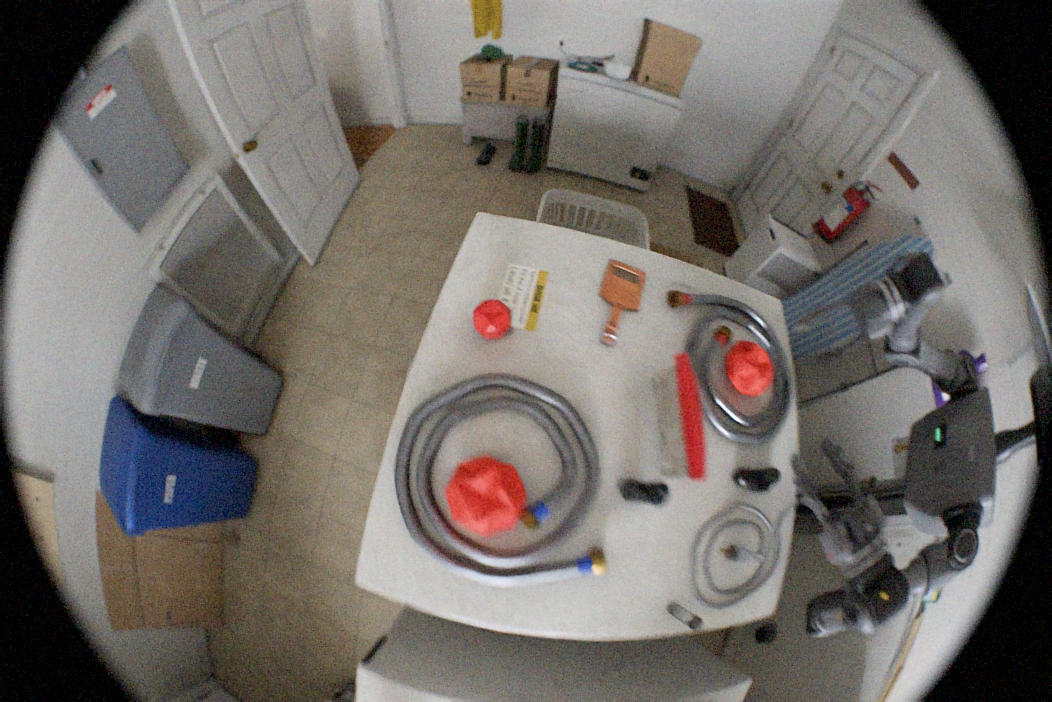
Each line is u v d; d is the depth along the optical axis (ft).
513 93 5.487
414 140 7.291
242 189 3.268
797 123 3.979
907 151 1.236
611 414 1.385
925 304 0.477
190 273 2.540
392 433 1.282
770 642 2.154
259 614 2.588
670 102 4.385
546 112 5.986
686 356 1.164
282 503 3.598
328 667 2.452
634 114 4.932
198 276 2.725
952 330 1.038
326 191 5.151
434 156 6.940
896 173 1.655
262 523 3.376
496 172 6.730
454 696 0.785
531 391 1.350
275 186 3.562
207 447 2.652
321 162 4.671
